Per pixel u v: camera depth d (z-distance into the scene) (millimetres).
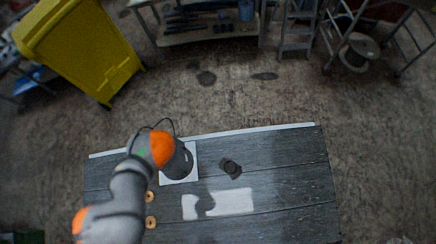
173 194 1076
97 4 983
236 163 1108
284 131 1145
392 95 1994
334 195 1068
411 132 1897
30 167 1843
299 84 2002
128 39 2201
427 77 2082
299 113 1931
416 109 1962
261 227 1038
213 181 1089
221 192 1077
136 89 2015
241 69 2042
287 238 1024
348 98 1972
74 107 1999
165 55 2108
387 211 1722
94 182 1090
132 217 407
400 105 1968
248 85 1998
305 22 2218
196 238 1027
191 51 2110
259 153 1119
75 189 1786
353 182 1787
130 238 397
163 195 1074
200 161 1112
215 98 1969
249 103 1954
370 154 1843
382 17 1797
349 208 1737
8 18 2931
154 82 2028
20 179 1810
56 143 1903
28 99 2079
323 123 1909
